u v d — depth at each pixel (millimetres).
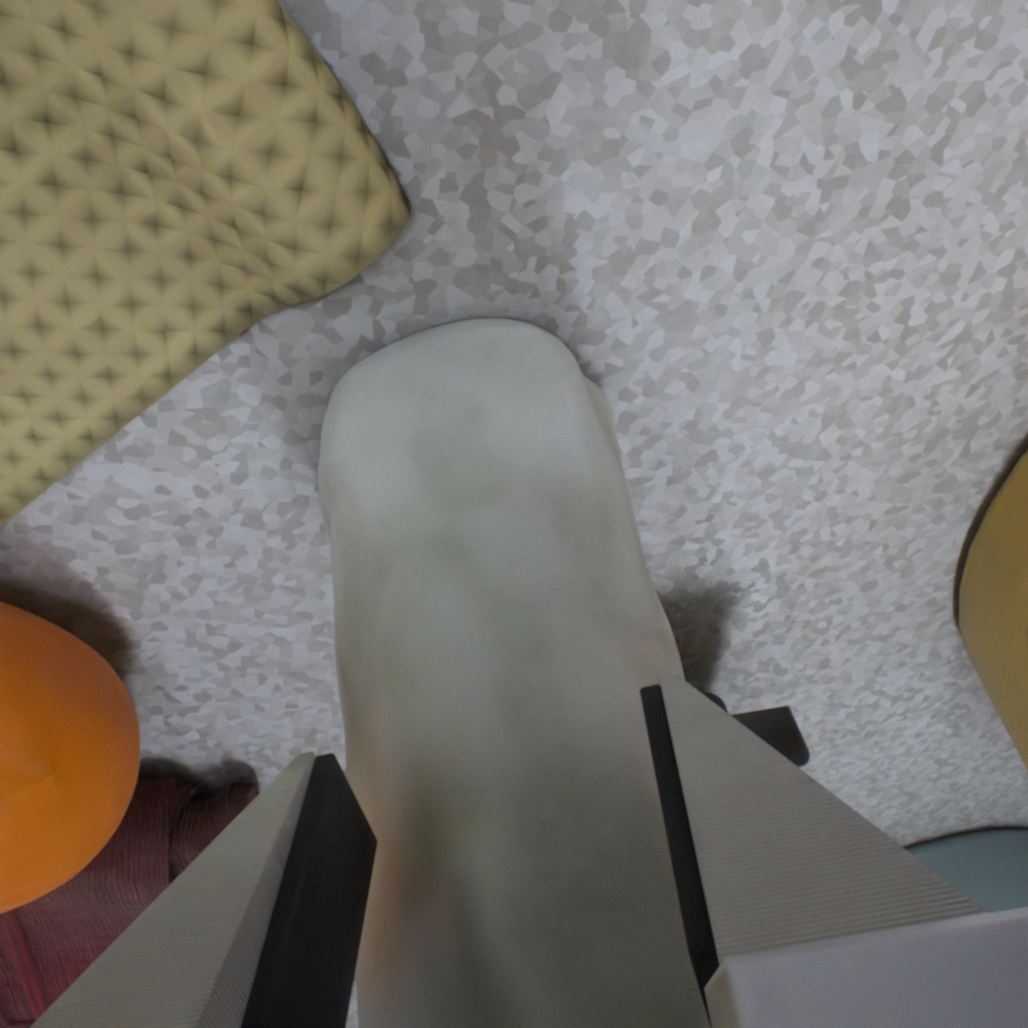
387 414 129
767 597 203
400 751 94
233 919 64
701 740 69
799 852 56
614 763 87
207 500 155
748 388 162
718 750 67
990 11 126
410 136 122
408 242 131
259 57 102
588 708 91
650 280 144
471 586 105
